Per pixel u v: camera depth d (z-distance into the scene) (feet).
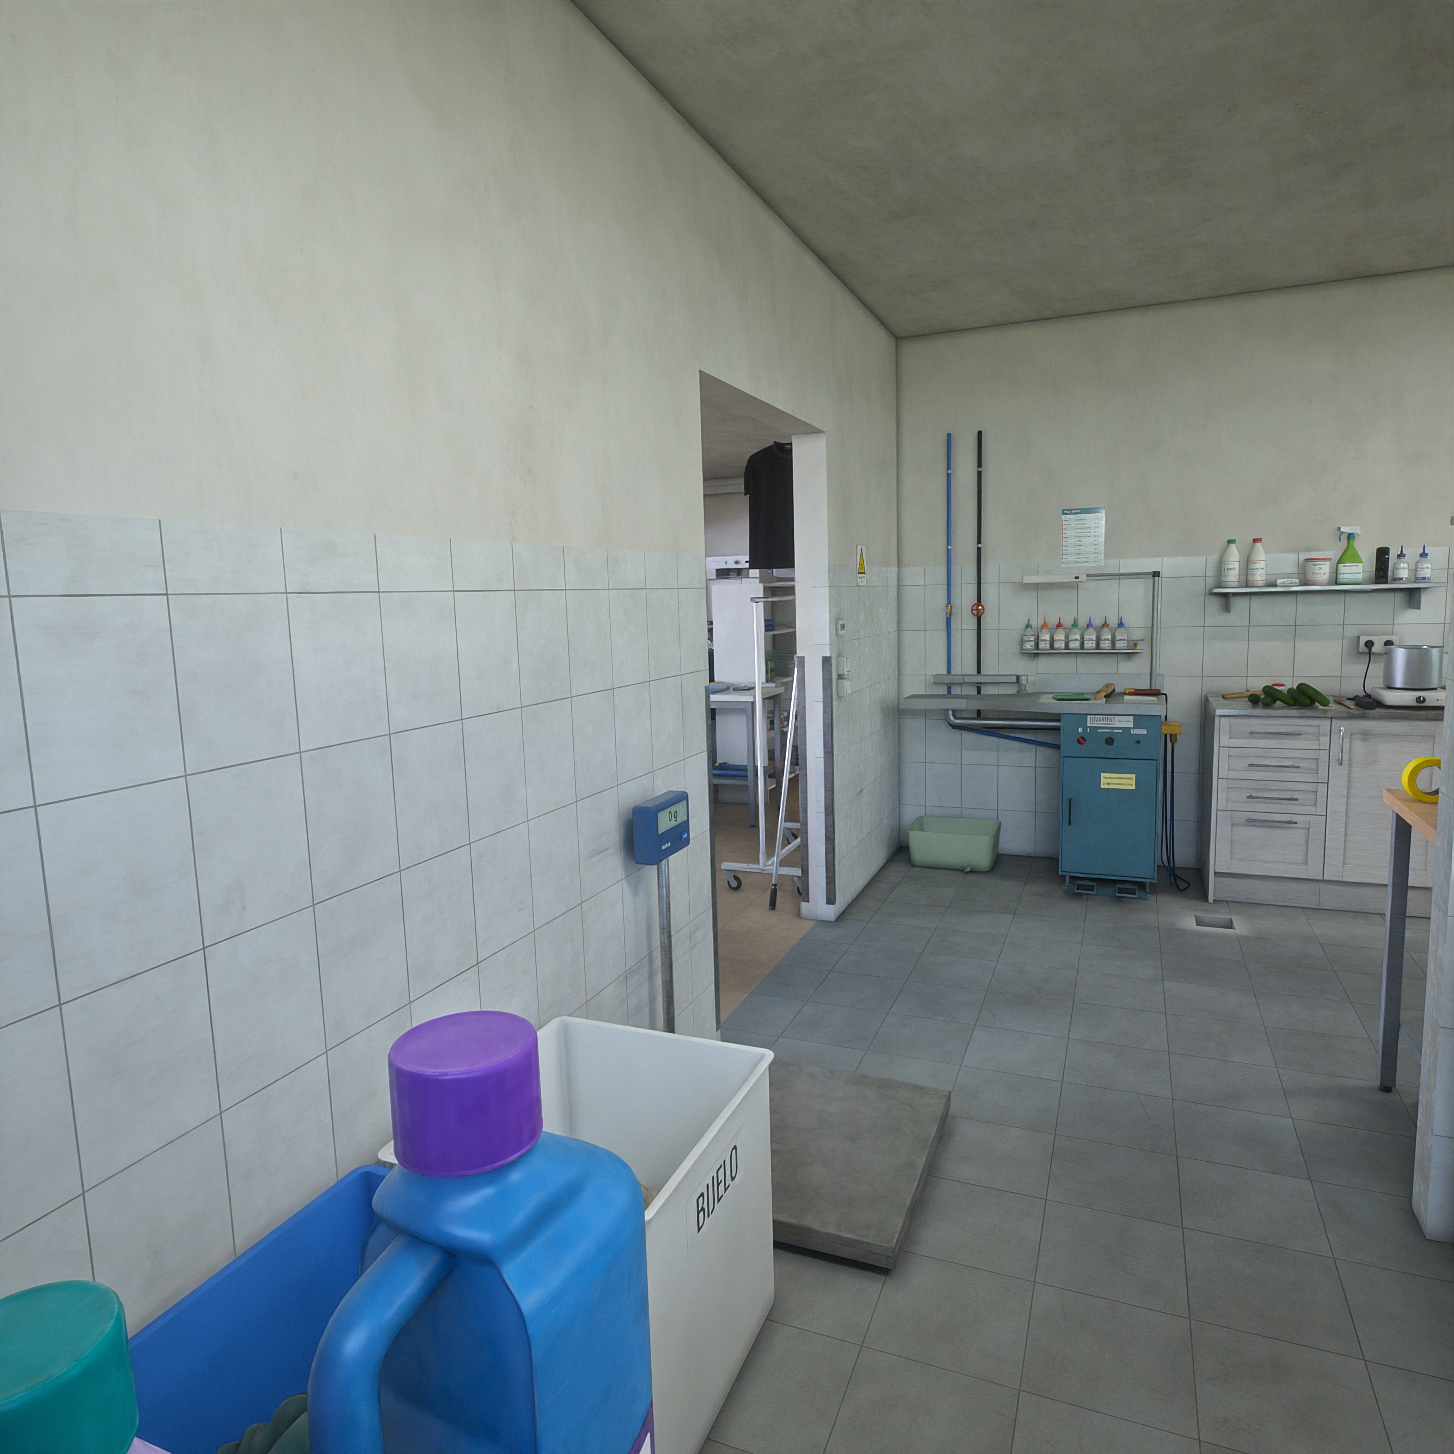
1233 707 14.105
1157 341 15.508
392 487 5.548
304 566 4.970
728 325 10.053
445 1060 1.183
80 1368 0.807
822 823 14.066
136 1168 4.191
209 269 4.424
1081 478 16.203
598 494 7.685
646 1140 6.854
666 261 8.702
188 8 4.299
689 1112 6.684
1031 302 15.115
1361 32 7.882
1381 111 9.233
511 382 6.582
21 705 3.714
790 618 25.470
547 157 6.922
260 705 4.737
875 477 15.910
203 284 4.398
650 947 8.705
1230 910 14.169
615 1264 1.298
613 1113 6.934
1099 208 11.413
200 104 4.364
